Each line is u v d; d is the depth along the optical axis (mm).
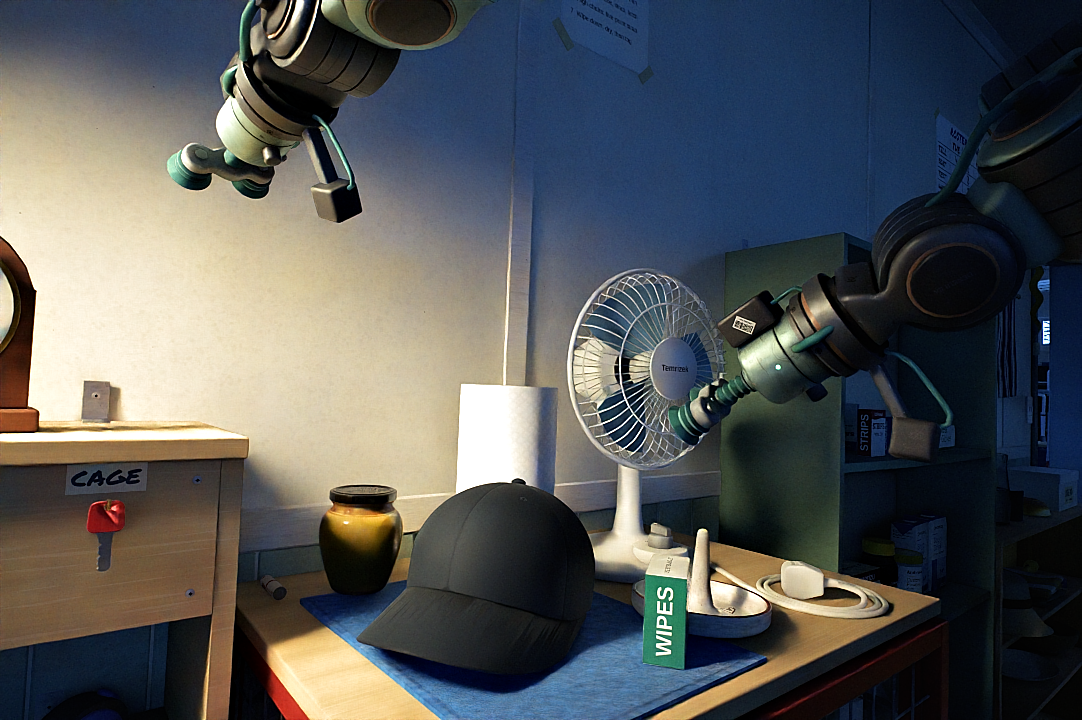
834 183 1590
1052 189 308
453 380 881
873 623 649
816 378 406
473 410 743
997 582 1624
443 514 558
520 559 521
